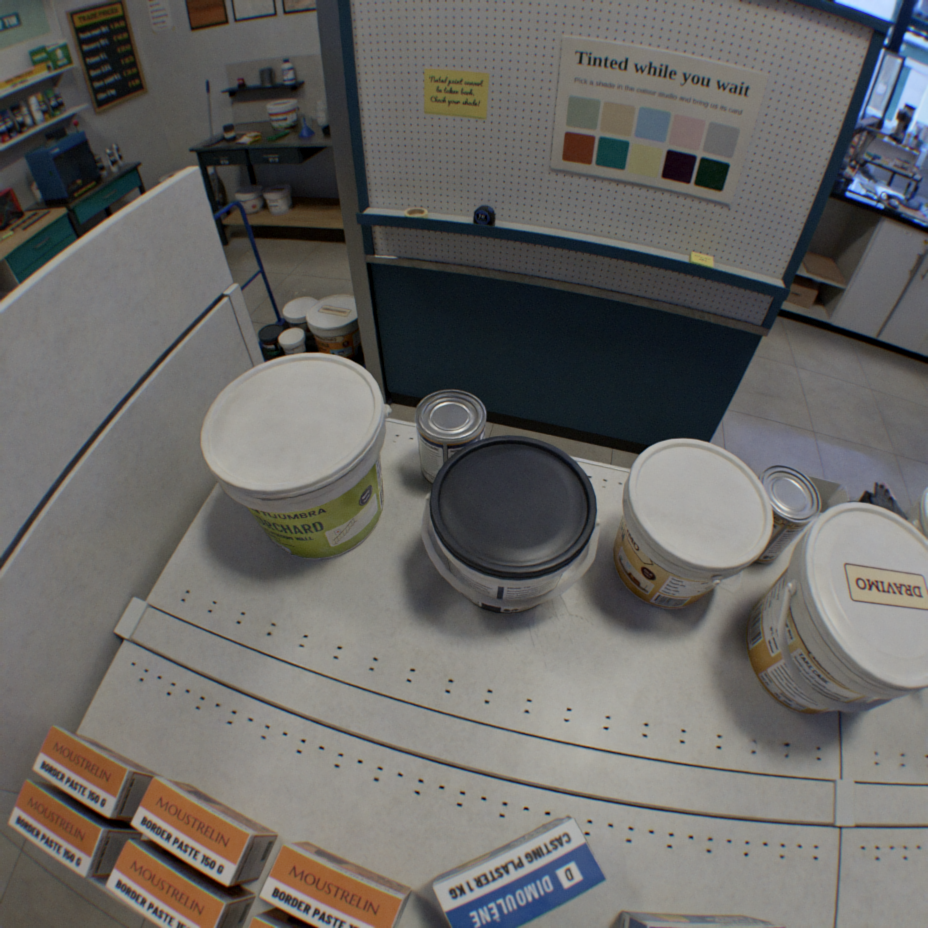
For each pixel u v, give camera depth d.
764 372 2.846
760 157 1.239
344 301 2.475
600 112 1.284
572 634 0.635
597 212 1.544
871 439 2.524
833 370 2.911
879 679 0.393
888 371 2.959
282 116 3.063
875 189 2.575
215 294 0.701
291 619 0.637
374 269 1.959
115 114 3.035
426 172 1.578
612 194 1.481
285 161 3.061
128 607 0.619
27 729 0.447
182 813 0.406
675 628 0.638
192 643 0.601
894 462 2.417
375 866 0.455
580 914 0.424
